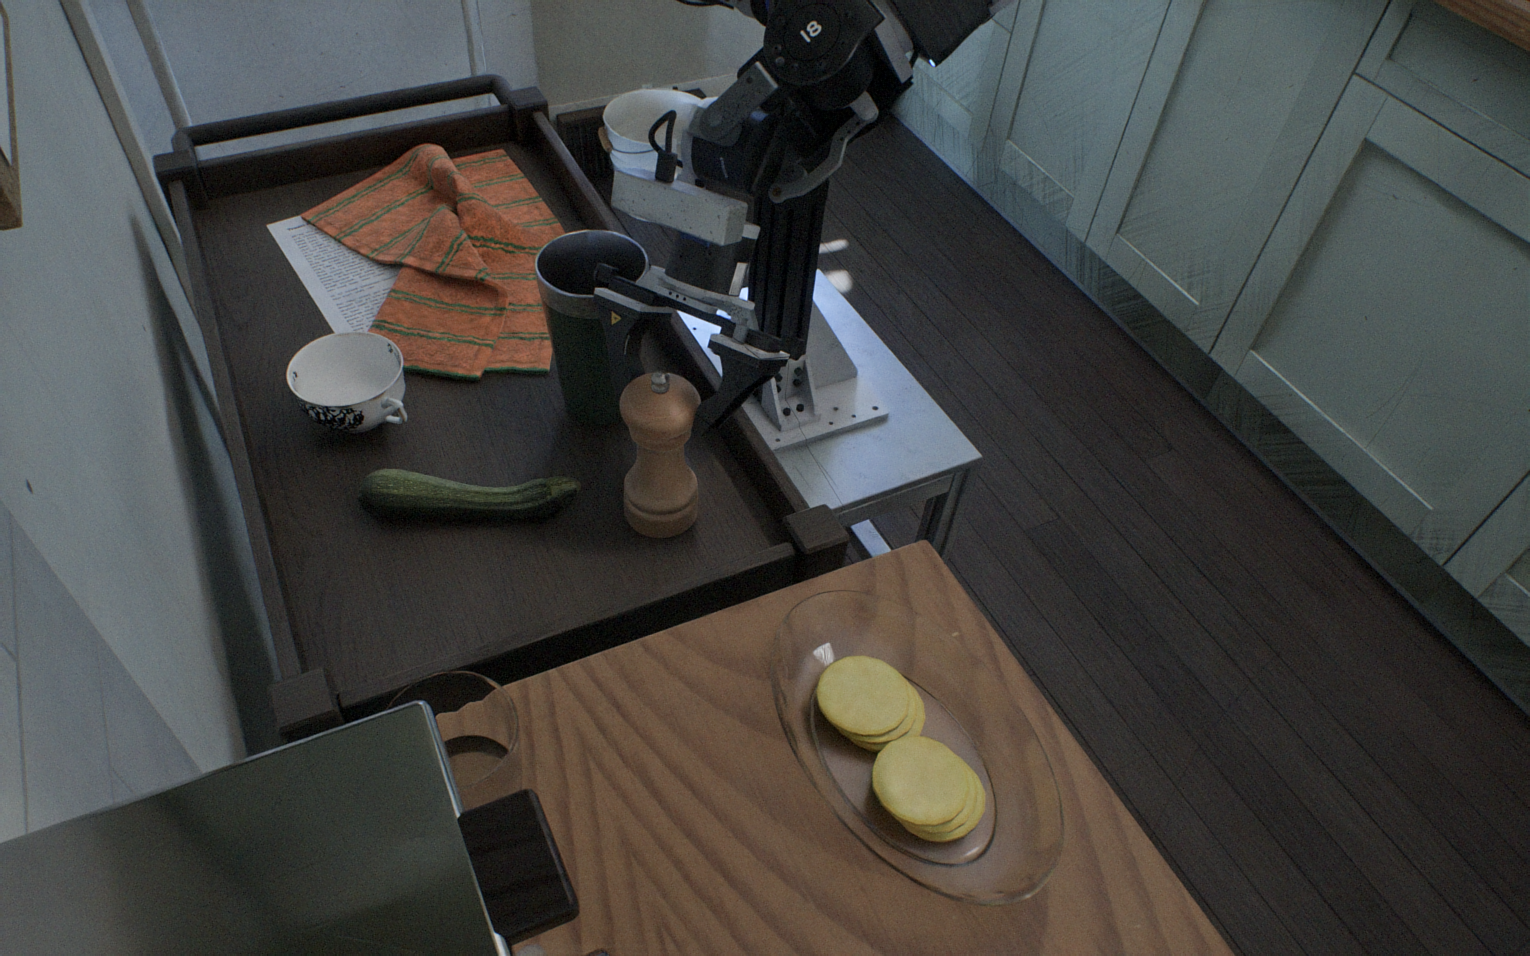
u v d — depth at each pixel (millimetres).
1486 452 1591
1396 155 1578
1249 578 1884
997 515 1952
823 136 729
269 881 194
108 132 1105
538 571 813
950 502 1430
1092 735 1662
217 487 1056
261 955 185
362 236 1072
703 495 872
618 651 639
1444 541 1701
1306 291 1804
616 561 823
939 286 2392
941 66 2538
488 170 1160
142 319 925
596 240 852
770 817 575
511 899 194
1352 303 1731
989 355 2245
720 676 631
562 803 574
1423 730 1696
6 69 621
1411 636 1817
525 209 1115
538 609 791
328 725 678
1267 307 1880
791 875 554
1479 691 1750
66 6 1063
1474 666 1782
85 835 197
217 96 2022
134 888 191
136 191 1181
